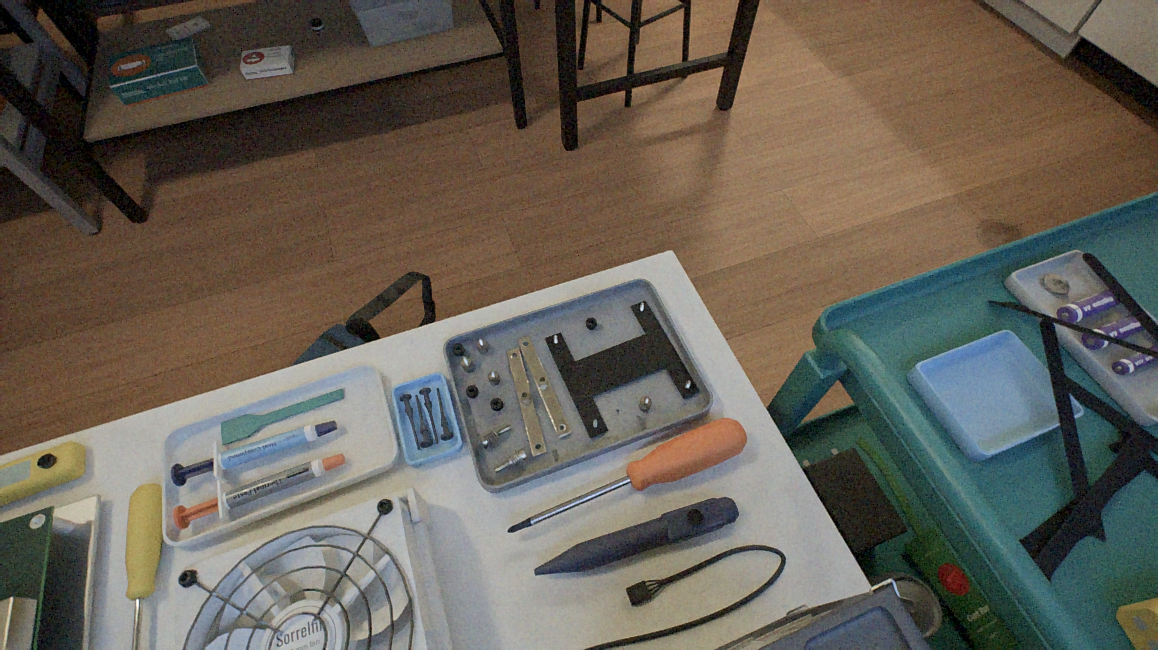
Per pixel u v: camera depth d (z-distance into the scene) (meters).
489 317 0.454
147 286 1.402
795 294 1.388
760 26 2.019
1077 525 0.360
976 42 1.965
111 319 1.349
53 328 1.336
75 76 1.627
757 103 1.786
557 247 1.469
